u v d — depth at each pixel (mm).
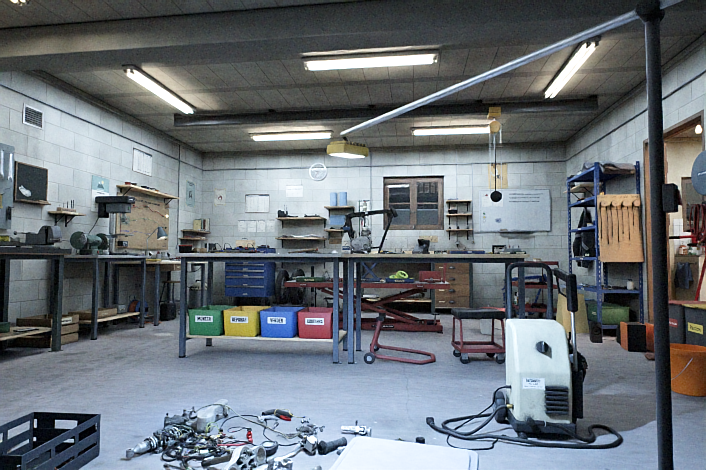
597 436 2063
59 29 3587
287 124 6236
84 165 5059
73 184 4894
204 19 3415
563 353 2058
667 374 948
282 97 5196
